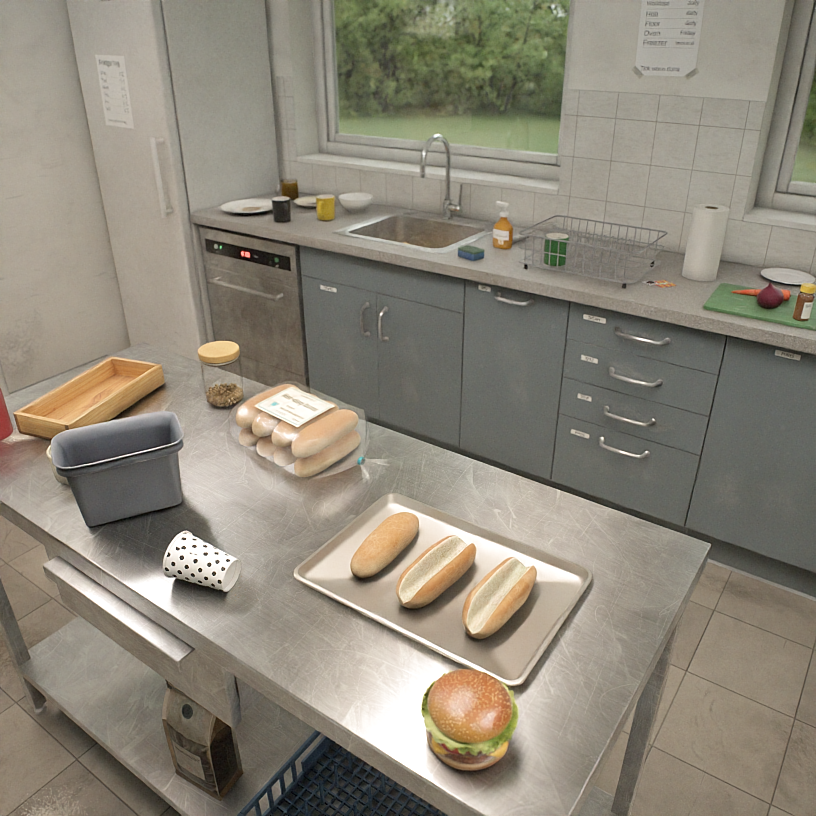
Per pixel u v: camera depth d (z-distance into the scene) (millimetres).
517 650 976
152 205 3257
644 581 1097
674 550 1161
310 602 1062
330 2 3279
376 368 2963
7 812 1678
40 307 3468
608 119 2583
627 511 2598
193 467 1387
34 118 3190
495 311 2515
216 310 3405
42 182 3305
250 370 3439
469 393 2728
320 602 1062
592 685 924
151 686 1776
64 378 1739
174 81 2958
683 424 2268
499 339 2552
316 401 1426
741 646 2137
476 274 2453
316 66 3430
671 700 1969
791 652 2112
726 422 2182
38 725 1898
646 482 2430
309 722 920
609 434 2441
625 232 2713
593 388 2408
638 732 1346
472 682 833
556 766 822
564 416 2519
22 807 1690
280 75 3383
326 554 1150
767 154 2469
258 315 3239
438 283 2610
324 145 3592
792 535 2197
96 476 1175
